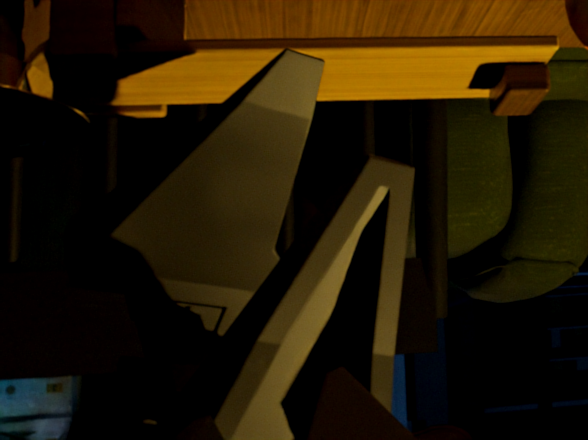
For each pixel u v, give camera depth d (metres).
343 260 0.177
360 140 0.751
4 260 0.659
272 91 0.218
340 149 2.347
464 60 0.265
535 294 1.200
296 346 0.177
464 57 0.262
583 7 0.265
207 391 0.165
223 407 0.160
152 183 0.221
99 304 0.675
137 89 0.273
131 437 0.207
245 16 0.334
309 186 1.711
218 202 0.229
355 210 0.172
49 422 3.156
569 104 1.128
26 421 3.140
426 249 0.749
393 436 0.058
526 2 0.339
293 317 0.168
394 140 1.090
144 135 3.410
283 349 0.175
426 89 0.296
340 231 0.171
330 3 0.327
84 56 0.229
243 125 0.219
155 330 0.256
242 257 0.242
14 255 0.661
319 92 0.291
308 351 0.178
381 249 0.177
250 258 0.243
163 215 0.224
